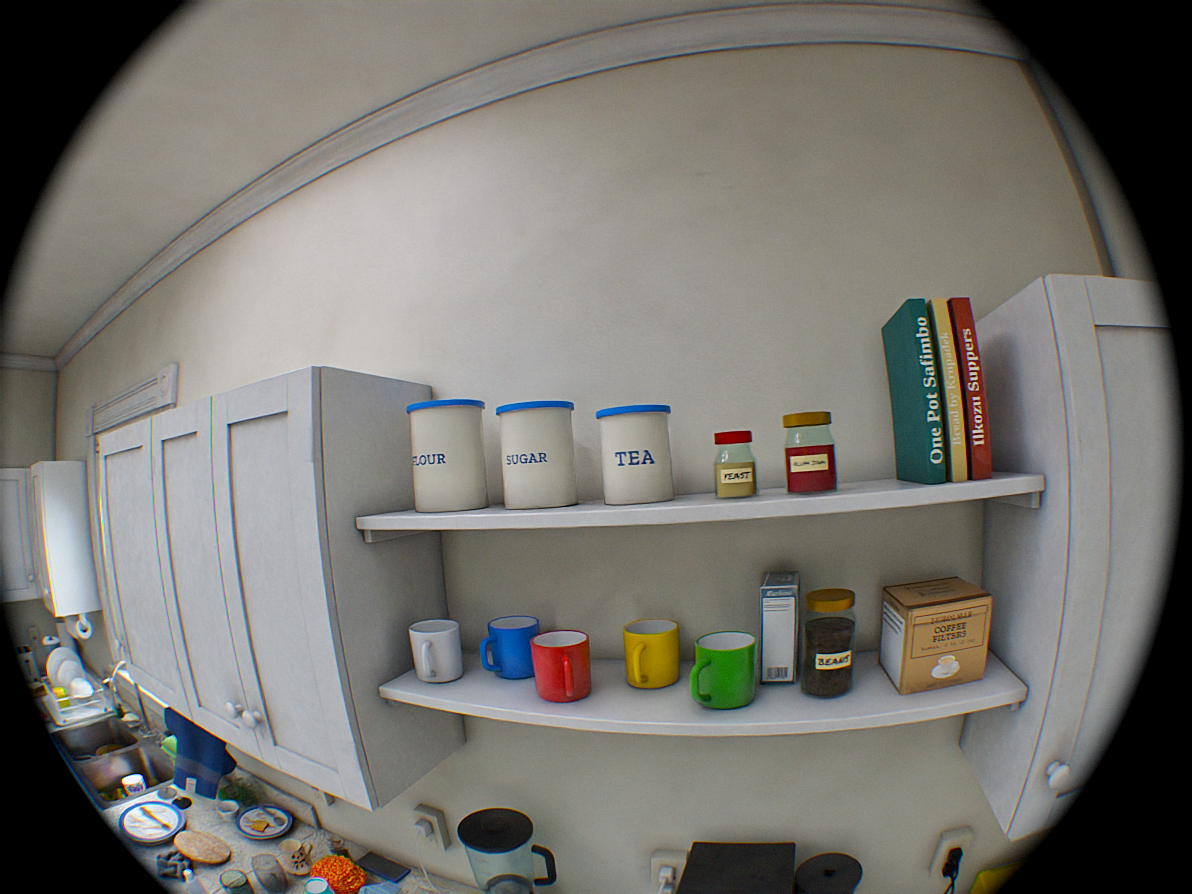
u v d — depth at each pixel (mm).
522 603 964
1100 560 379
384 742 774
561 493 776
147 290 1535
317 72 839
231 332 1280
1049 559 458
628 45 868
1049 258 636
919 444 591
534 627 846
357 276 1107
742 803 820
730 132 838
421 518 751
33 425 1908
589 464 924
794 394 812
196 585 869
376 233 1093
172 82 671
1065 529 420
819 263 794
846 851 742
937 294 725
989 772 523
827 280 791
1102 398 381
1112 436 381
